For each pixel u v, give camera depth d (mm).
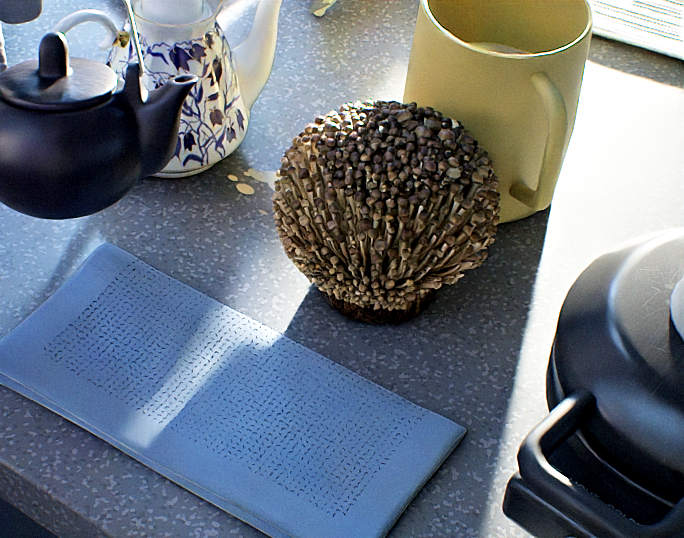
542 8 1274
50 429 1110
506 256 1258
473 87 1196
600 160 1344
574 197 1310
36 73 1104
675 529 968
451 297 1224
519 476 1048
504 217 1274
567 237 1278
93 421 1103
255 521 1064
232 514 1071
